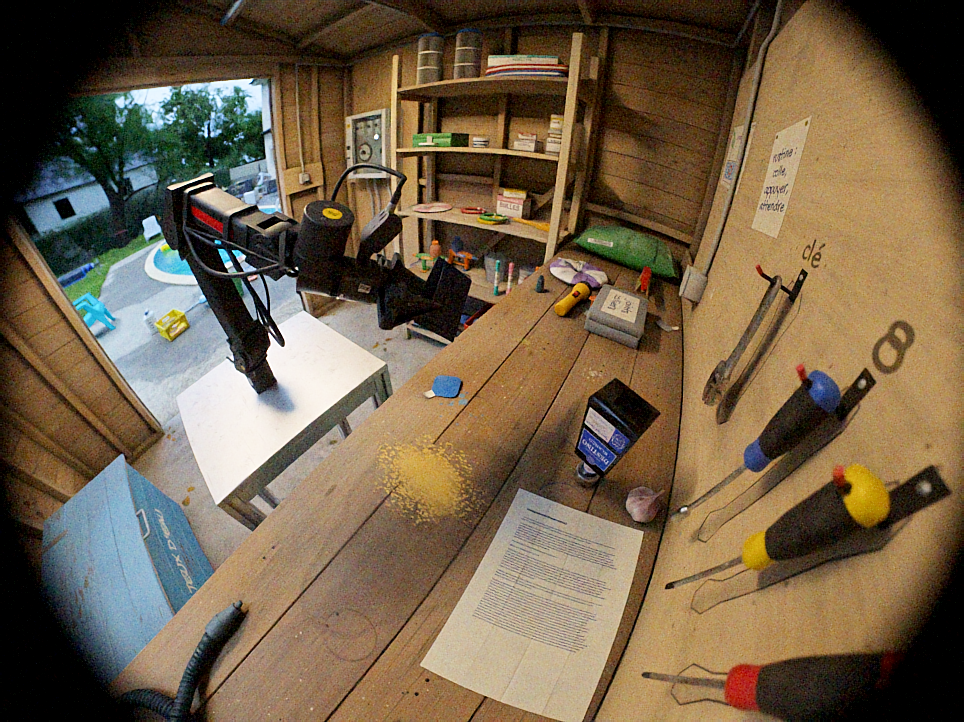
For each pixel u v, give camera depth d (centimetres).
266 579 27.2
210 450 38.9
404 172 166.6
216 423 43.5
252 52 77.6
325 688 18.3
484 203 163.0
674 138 94.1
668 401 59.6
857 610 5.1
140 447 102.4
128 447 95.5
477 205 165.9
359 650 23.3
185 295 262.1
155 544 48.8
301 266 29.2
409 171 164.6
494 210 155.8
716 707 8.4
